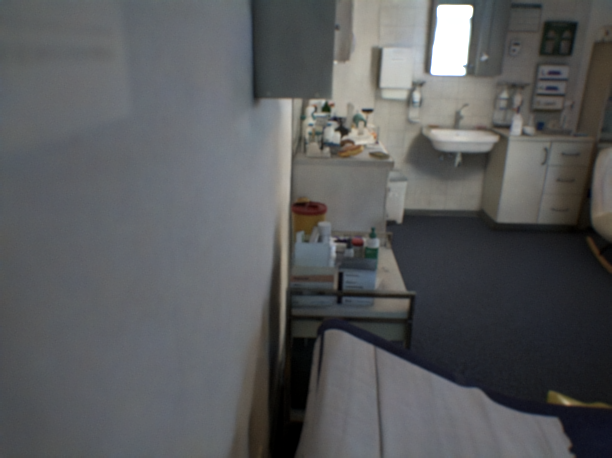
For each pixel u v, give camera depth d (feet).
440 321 9.730
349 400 3.245
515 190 14.195
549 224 14.734
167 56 1.605
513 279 11.636
